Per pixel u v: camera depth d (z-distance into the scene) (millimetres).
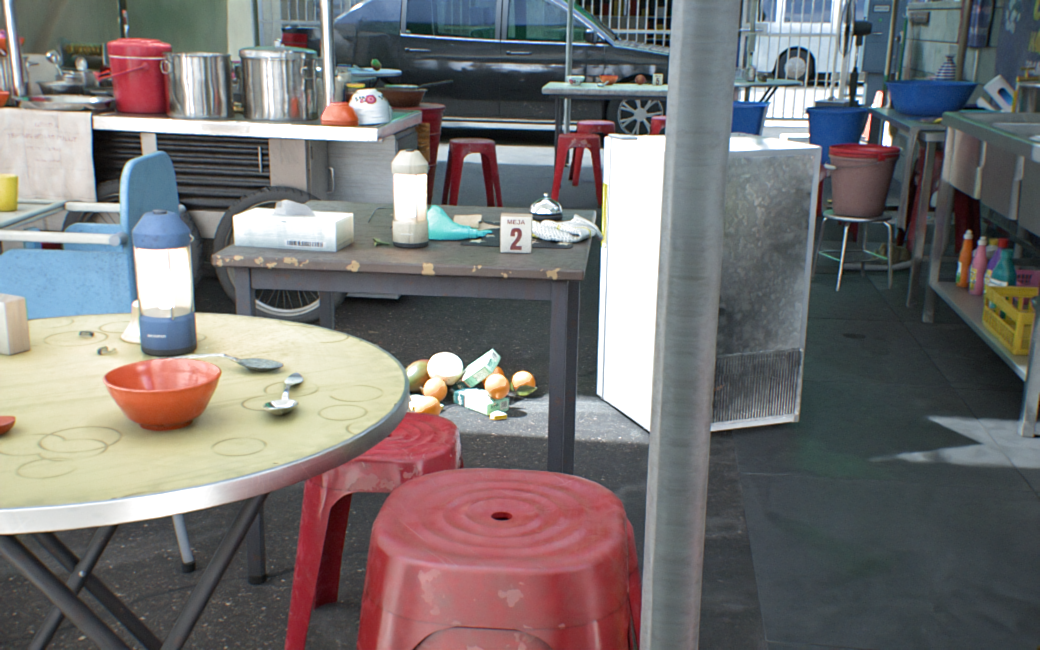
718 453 3471
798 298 3580
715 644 2419
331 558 2511
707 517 3027
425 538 1244
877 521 3023
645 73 11090
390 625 1210
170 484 1258
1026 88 5036
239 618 2494
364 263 2387
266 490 1301
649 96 8001
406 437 2253
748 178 3411
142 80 4727
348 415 1478
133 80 4724
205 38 9041
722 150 876
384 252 2476
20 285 2634
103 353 1721
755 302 3529
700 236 886
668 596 966
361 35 11334
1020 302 4235
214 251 4670
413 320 4897
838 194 5504
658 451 941
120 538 2859
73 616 1410
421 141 5307
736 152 3376
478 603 1182
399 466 2141
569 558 1197
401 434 2273
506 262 2403
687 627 975
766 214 3464
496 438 3556
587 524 1284
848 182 5443
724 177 884
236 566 2721
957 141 4722
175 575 2678
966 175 4572
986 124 4292
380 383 1607
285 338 1817
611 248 3733
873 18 13039
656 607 973
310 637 2421
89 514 1210
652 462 949
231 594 2594
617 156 3637
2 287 2637
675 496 942
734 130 7481
